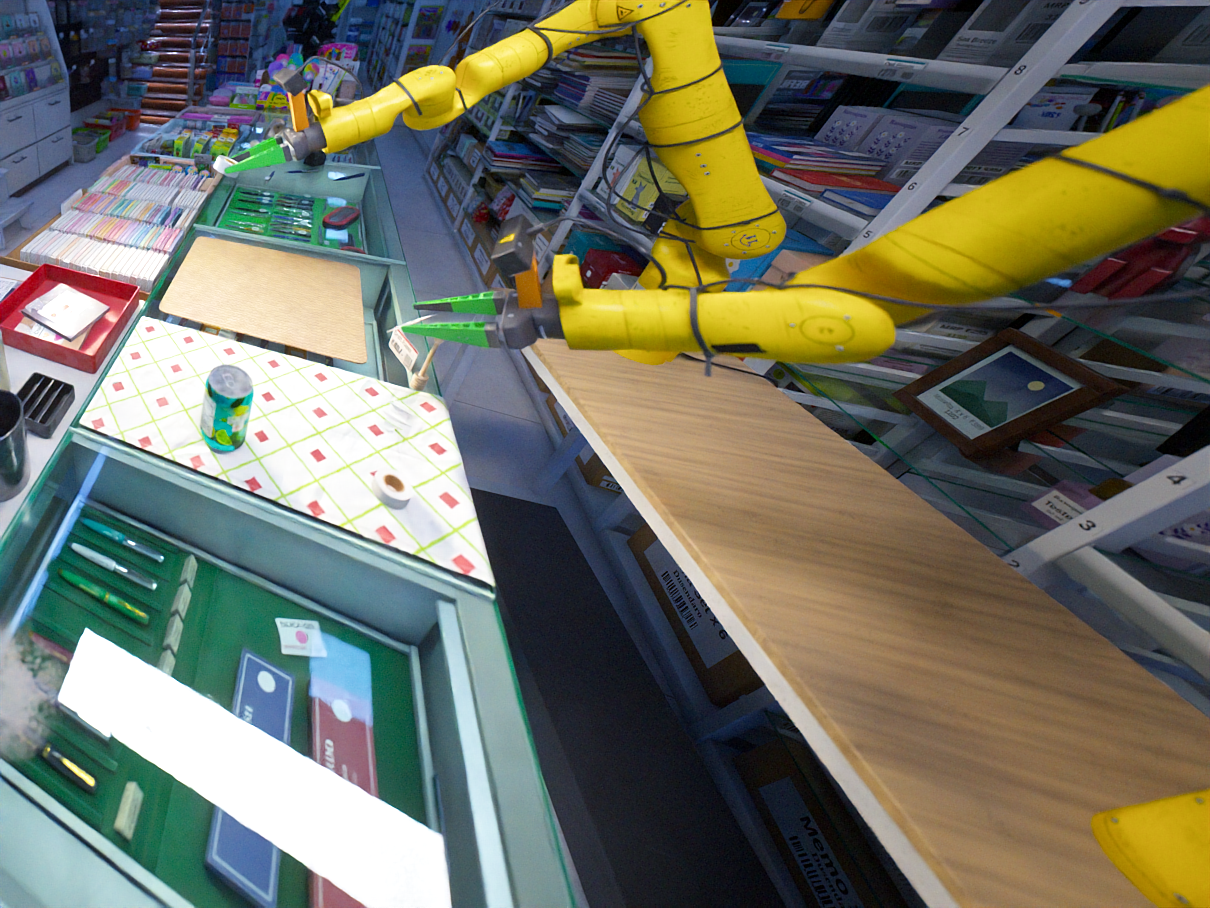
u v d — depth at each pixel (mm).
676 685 1011
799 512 597
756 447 682
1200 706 539
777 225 676
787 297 412
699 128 662
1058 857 359
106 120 4839
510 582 1005
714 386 788
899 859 380
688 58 635
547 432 1616
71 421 710
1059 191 330
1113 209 316
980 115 721
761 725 872
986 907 341
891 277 388
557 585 999
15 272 1098
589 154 1762
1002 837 368
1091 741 414
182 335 842
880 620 495
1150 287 626
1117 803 383
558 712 824
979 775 397
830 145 1092
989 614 498
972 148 732
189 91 5185
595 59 1828
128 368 769
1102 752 408
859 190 933
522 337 556
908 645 476
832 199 916
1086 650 470
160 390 725
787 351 411
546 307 554
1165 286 635
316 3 2990
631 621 1134
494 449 1564
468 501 559
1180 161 299
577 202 1708
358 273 1015
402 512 550
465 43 3839
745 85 1269
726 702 954
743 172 667
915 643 477
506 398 1759
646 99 679
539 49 667
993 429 736
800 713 451
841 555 552
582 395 774
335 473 596
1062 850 362
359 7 9997
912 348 900
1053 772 398
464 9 4064
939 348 885
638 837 701
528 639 917
